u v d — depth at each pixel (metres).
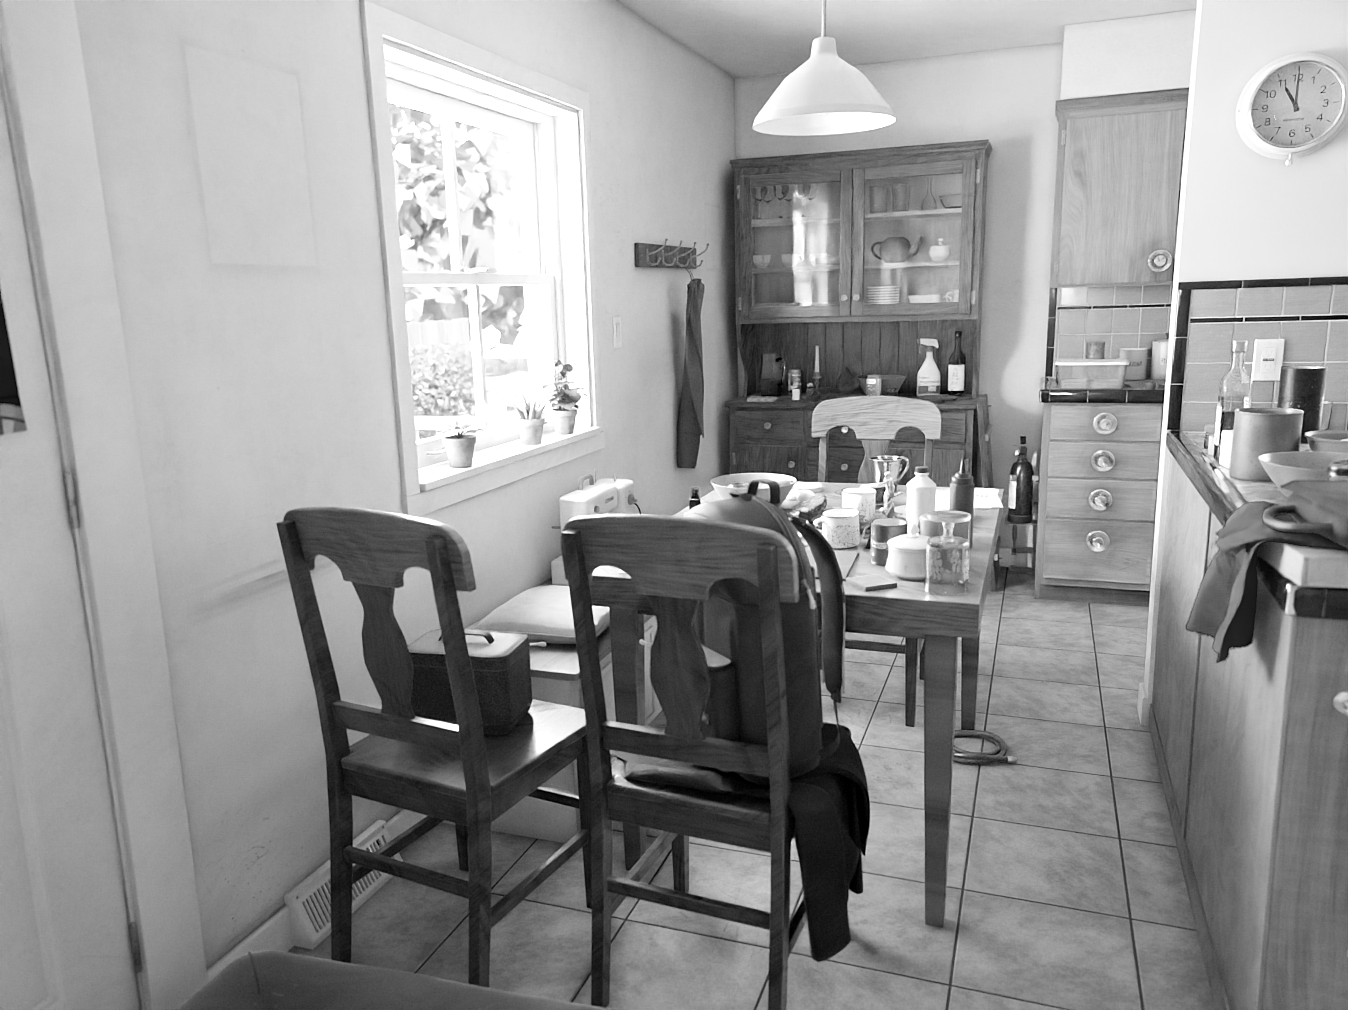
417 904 2.357
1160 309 4.560
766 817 1.805
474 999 1.726
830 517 2.414
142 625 1.803
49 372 1.637
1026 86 4.573
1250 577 1.631
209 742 1.983
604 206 3.612
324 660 2.017
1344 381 2.822
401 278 2.474
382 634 1.911
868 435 3.499
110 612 1.740
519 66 2.973
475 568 2.888
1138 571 4.244
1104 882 2.372
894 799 2.771
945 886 2.198
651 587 1.756
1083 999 1.992
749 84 4.979
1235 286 2.861
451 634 1.799
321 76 2.201
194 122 1.885
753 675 1.811
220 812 2.020
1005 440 4.903
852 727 3.229
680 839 2.324
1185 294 2.906
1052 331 4.725
